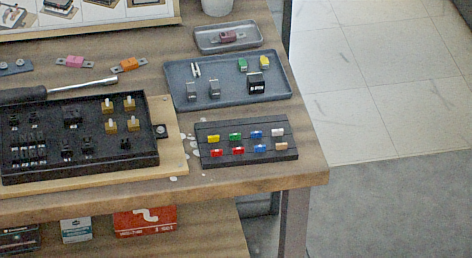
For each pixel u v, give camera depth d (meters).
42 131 1.749
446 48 3.434
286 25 2.459
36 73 1.926
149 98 1.865
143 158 1.724
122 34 2.015
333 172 3.012
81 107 1.808
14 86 1.899
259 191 1.764
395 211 2.908
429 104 3.234
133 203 1.722
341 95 3.255
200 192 1.737
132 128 1.763
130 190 1.719
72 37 2.005
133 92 1.829
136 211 2.510
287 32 2.473
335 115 3.188
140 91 1.831
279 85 1.914
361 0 3.616
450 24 3.528
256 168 1.762
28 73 1.926
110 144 1.744
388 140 3.113
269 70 1.945
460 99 3.253
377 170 3.022
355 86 3.287
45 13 1.986
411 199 2.942
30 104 1.801
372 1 3.613
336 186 2.972
